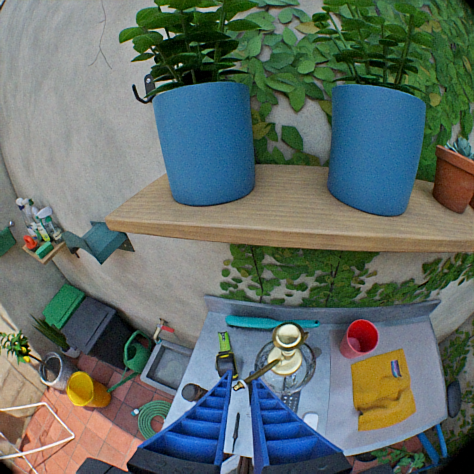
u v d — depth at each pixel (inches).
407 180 4.41
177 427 2.22
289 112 9.53
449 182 4.59
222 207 7.09
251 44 7.39
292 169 10.31
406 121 3.37
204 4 4.47
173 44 4.57
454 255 9.73
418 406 5.45
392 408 6.78
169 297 26.21
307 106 9.00
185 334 35.32
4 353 16.40
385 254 12.79
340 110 5.08
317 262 14.95
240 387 4.43
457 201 4.39
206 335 20.86
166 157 6.81
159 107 5.58
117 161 14.67
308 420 9.96
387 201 5.02
